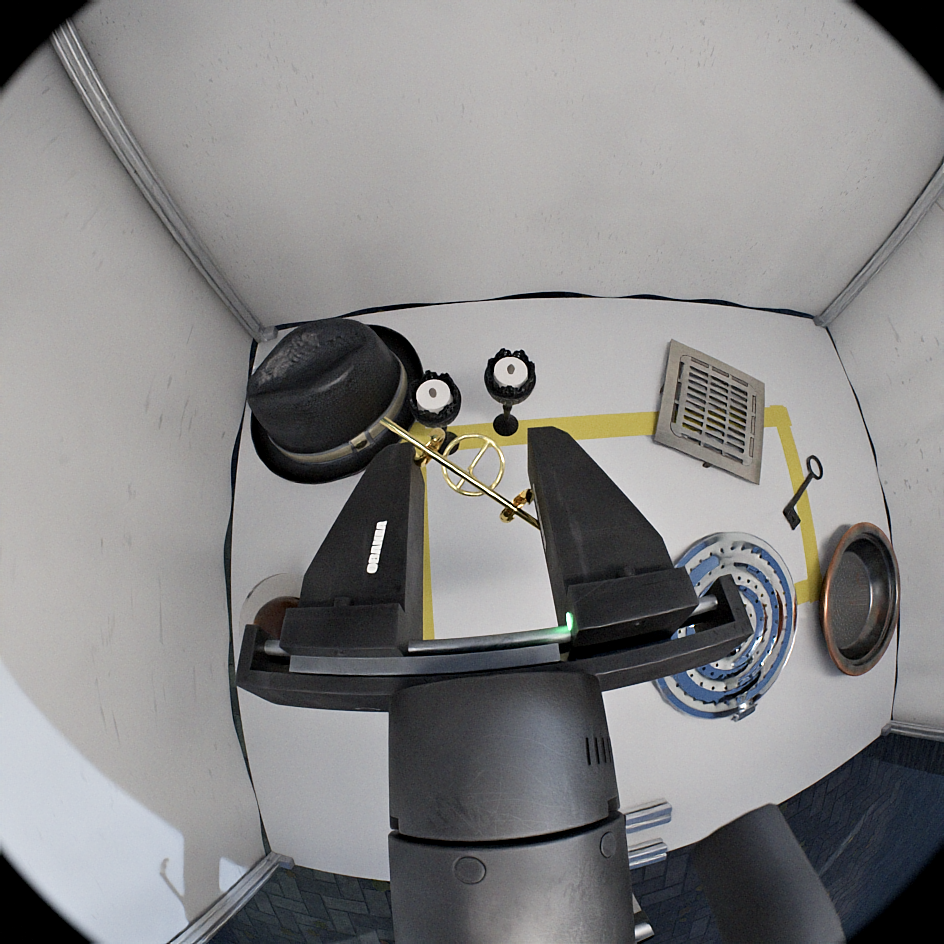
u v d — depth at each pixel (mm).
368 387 457
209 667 398
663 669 93
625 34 181
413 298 586
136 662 272
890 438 439
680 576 94
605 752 69
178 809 230
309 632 94
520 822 52
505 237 473
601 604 92
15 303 136
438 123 299
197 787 279
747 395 507
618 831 55
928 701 237
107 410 275
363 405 468
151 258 311
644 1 135
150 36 91
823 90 145
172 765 262
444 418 395
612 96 261
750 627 84
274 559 484
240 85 200
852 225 330
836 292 494
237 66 177
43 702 136
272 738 408
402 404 537
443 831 53
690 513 478
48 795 86
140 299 306
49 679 153
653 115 270
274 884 861
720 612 95
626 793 368
